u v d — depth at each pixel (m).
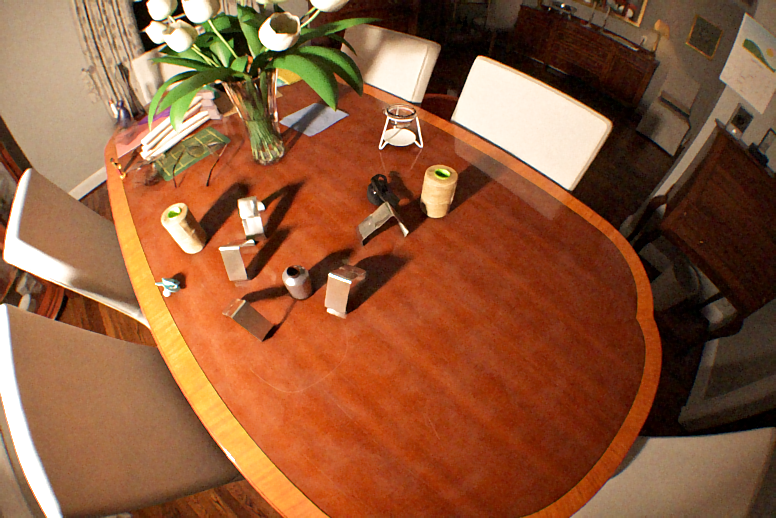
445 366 0.495
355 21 0.531
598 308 0.558
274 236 0.645
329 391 0.464
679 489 0.256
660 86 2.428
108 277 0.693
